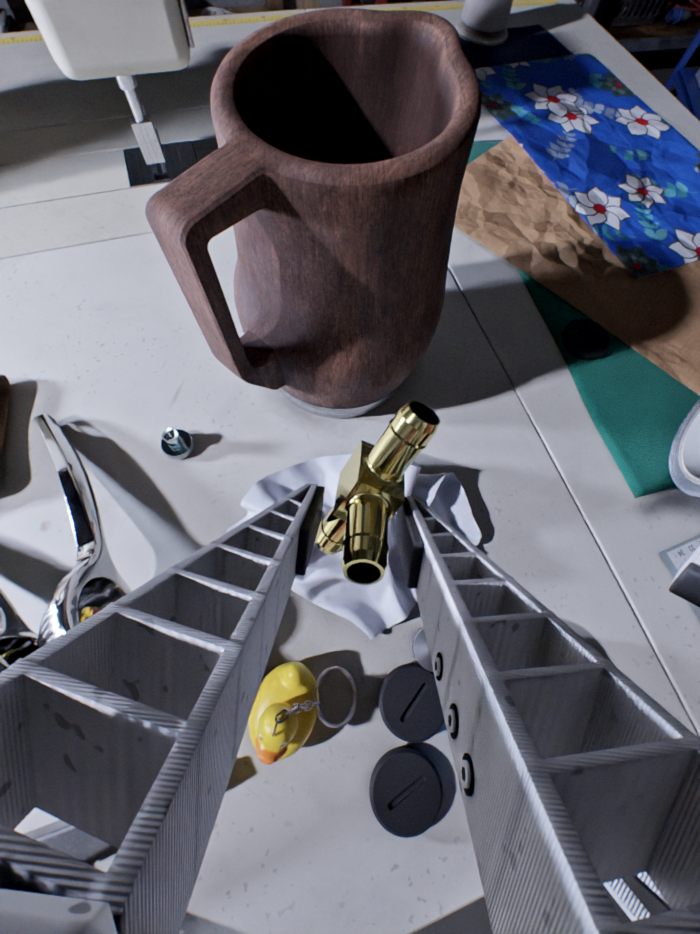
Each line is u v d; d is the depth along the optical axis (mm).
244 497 244
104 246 341
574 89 487
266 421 290
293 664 212
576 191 409
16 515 253
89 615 216
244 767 213
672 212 409
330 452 285
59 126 396
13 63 431
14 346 299
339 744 220
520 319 344
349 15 165
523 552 268
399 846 205
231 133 141
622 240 386
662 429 311
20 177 365
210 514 262
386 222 151
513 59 506
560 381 322
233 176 133
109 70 278
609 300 357
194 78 442
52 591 238
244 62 156
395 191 141
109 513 258
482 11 485
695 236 398
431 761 215
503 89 474
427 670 229
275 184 140
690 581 64
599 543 275
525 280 360
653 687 242
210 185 132
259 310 209
